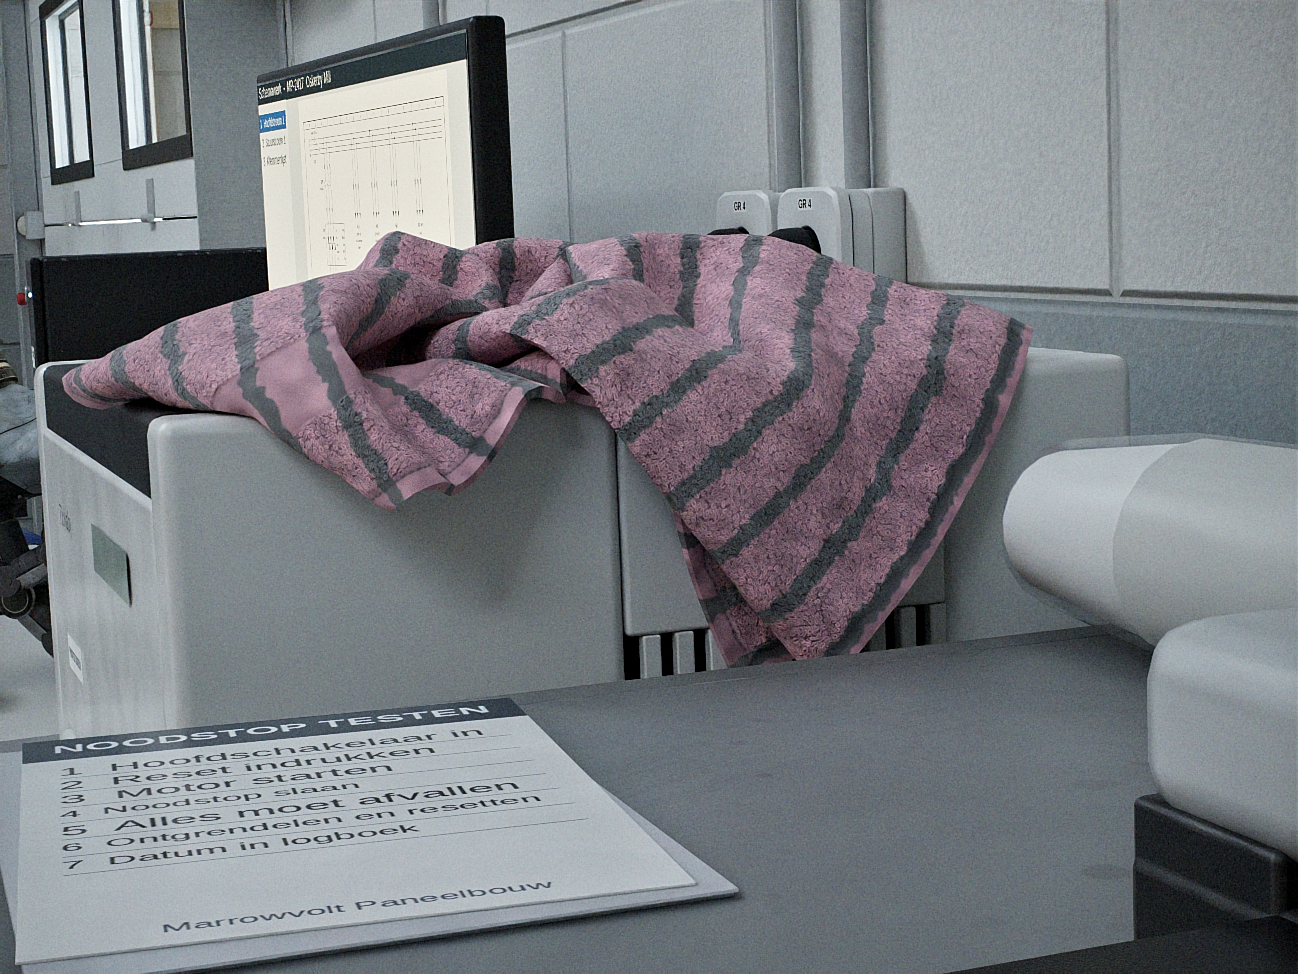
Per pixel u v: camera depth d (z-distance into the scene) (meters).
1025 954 0.462
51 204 4.728
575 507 0.806
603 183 1.752
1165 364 1.056
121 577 0.857
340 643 0.780
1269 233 0.976
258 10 2.779
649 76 1.643
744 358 0.810
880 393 0.836
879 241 1.282
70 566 1.029
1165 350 1.055
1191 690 0.408
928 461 0.840
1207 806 0.407
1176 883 0.417
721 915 0.495
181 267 2.150
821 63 1.375
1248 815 0.395
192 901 0.509
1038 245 1.155
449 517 0.790
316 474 0.771
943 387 0.847
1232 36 0.989
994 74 1.183
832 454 0.811
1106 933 0.473
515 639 0.803
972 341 0.863
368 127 1.612
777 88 1.394
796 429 0.802
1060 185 1.131
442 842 0.549
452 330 0.809
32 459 1.548
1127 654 0.756
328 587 0.777
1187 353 1.039
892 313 0.871
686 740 0.659
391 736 0.664
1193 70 1.018
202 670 0.764
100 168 3.983
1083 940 0.469
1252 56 0.977
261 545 0.767
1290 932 0.378
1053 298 1.146
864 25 1.302
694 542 0.816
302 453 0.750
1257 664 0.394
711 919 0.493
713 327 0.865
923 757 0.628
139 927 0.492
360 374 0.747
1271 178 0.972
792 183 1.398
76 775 0.631
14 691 1.561
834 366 0.828
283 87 1.812
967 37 1.206
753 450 0.795
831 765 0.623
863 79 1.304
